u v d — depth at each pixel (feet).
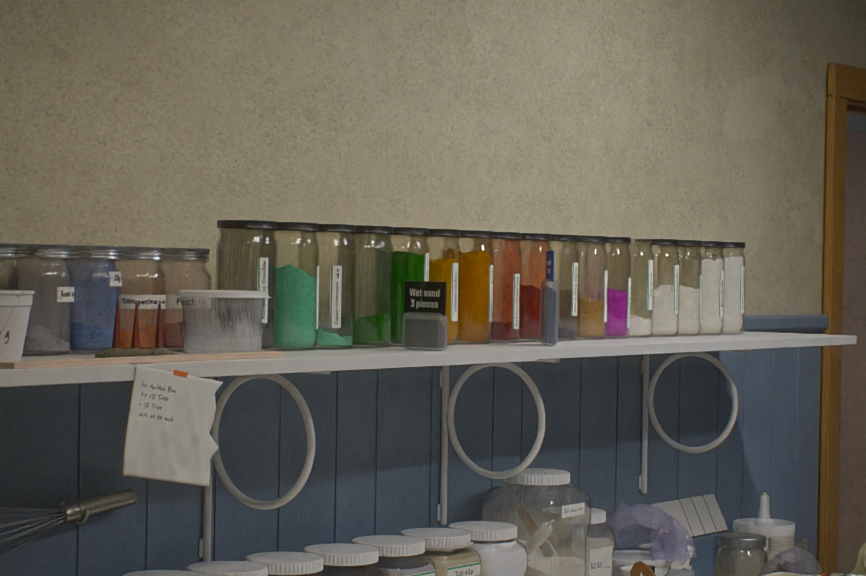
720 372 13.209
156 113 8.944
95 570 8.668
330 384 9.935
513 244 10.536
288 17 9.656
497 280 10.352
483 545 10.211
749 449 13.566
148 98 8.901
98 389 8.658
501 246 10.112
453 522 10.807
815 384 14.368
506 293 10.114
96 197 8.659
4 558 8.250
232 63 9.341
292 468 9.715
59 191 8.485
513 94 11.226
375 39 10.207
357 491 10.128
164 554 9.011
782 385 13.945
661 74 12.551
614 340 10.840
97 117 8.653
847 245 17.635
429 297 9.084
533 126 11.396
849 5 14.747
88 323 8.637
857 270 17.575
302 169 9.765
